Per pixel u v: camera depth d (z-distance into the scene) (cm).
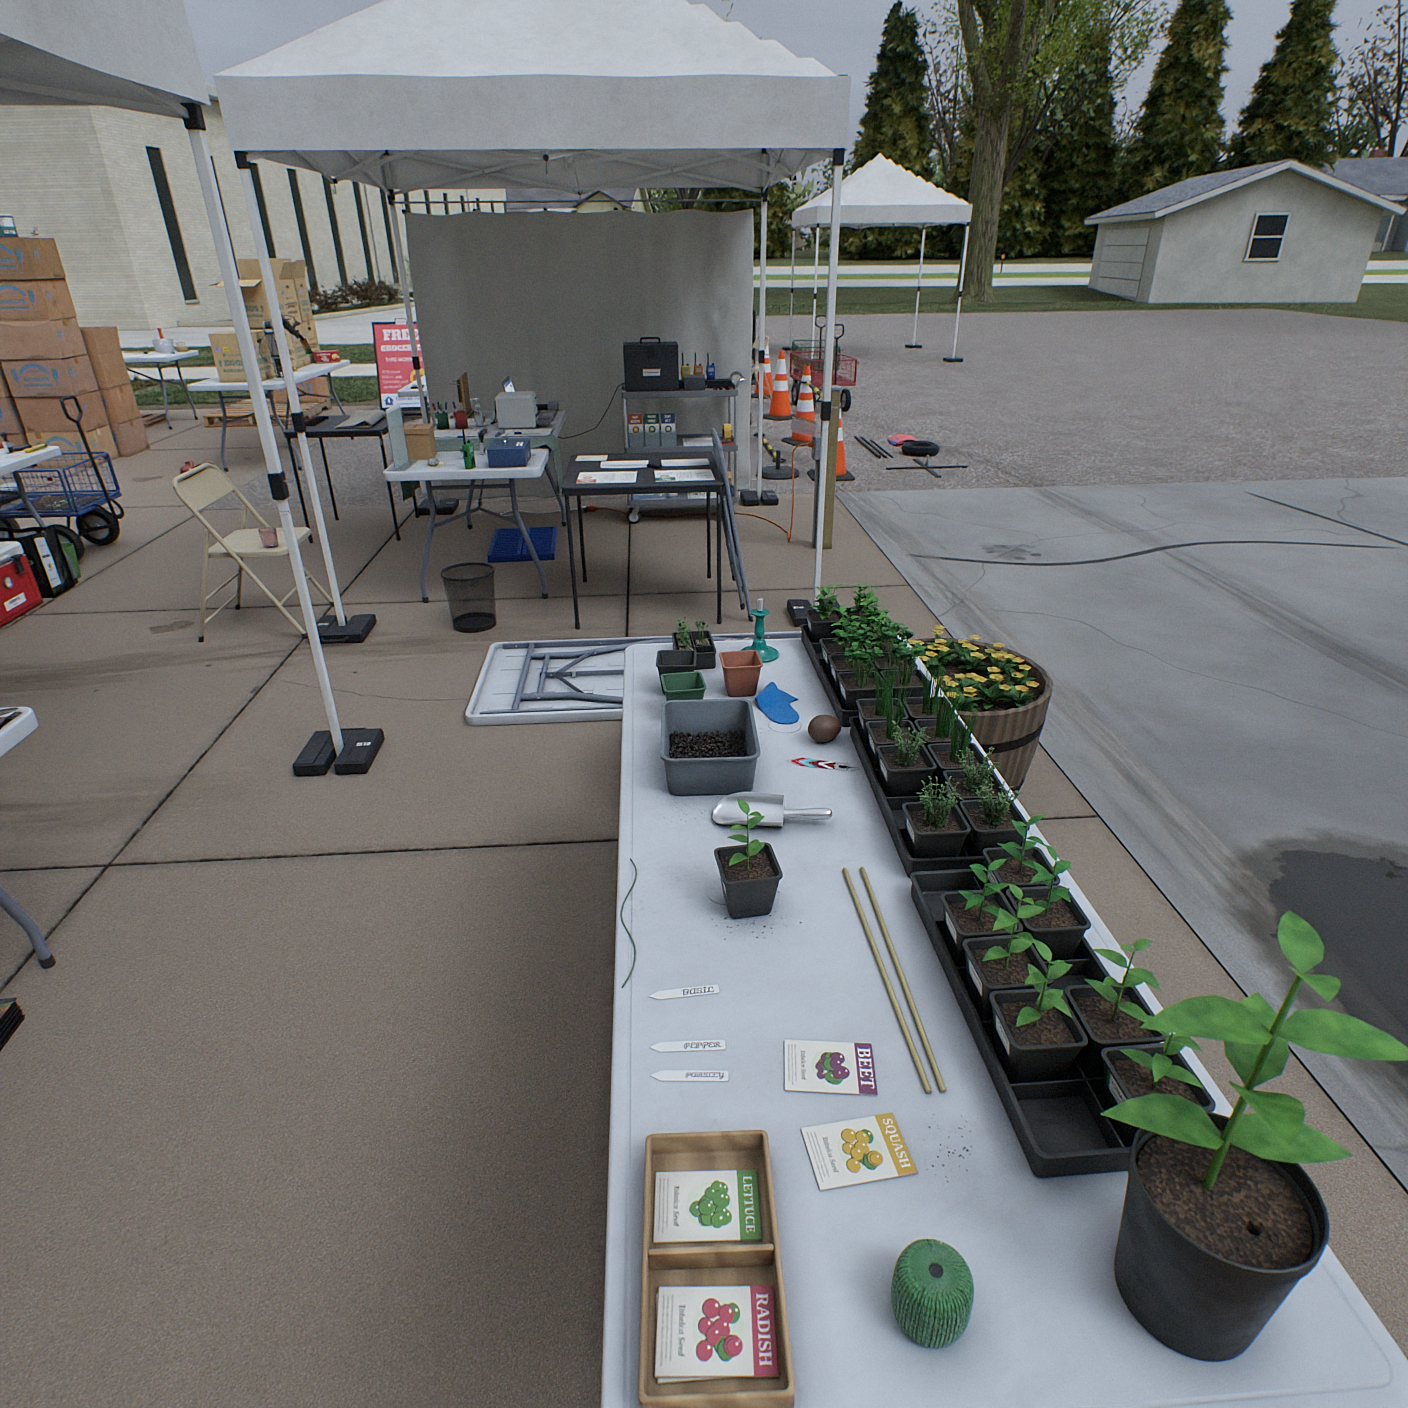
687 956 131.8
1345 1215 171.5
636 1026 119.9
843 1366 83.2
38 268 729.0
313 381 1039.0
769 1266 91.0
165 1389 147.1
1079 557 536.7
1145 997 123.7
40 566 482.5
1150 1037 106.3
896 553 547.4
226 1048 210.4
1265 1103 72.3
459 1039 212.1
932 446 799.9
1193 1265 77.3
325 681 315.5
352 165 492.4
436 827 290.6
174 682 391.7
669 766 166.5
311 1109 195.1
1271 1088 197.4
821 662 219.9
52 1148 187.2
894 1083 111.3
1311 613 451.4
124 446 832.8
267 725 355.0
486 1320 156.1
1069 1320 86.5
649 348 564.8
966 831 144.3
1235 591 481.2
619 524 612.0
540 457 455.4
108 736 348.1
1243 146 4831.3
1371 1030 72.3
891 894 143.9
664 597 481.8
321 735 335.7
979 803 152.3
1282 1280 74.4
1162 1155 85.7
